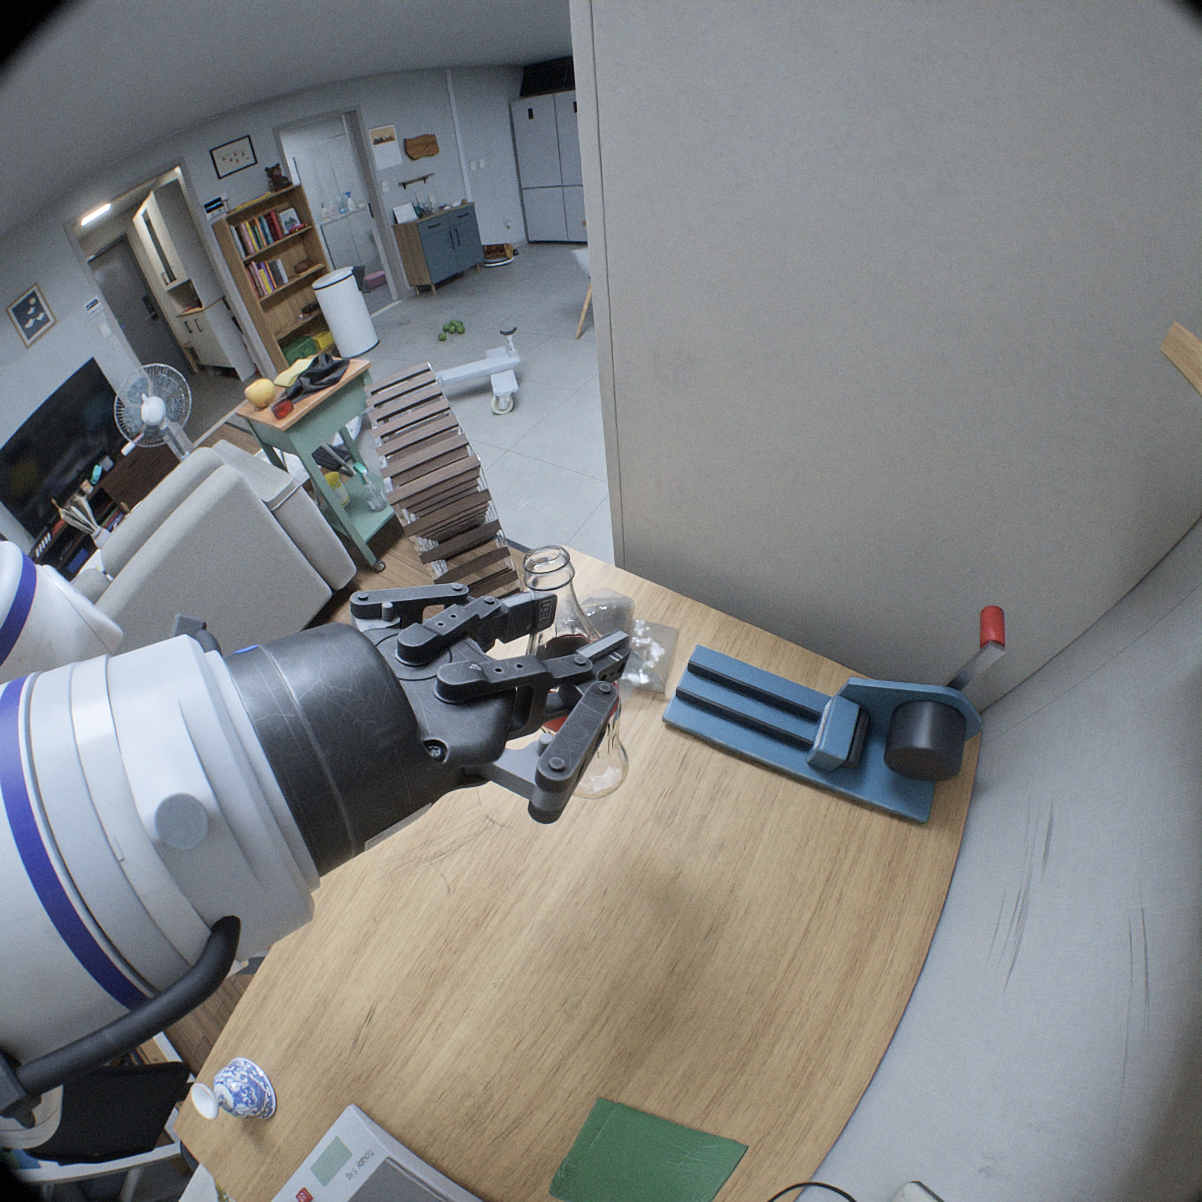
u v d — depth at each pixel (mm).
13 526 1316
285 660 108
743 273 277
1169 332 91
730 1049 290
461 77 2518
